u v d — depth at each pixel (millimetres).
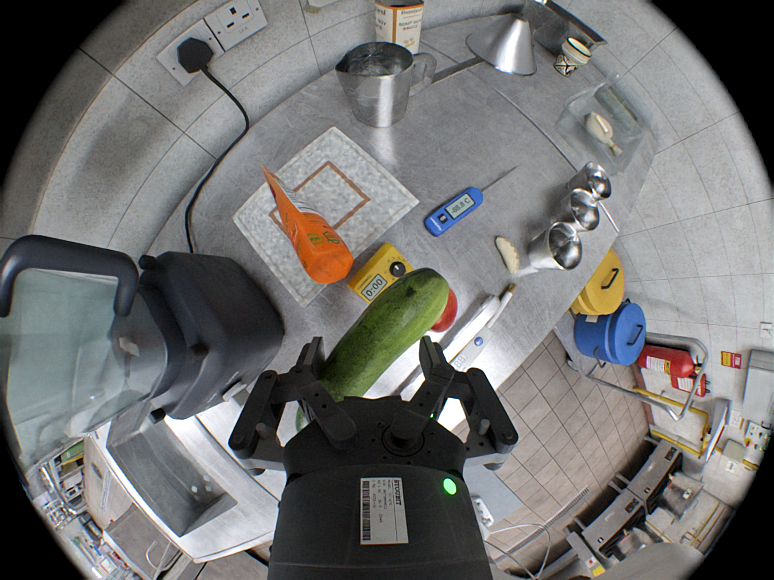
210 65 191
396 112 331
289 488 63
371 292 341
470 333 346
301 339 376
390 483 57
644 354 959
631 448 1319
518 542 1336
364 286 334
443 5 291
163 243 370
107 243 265
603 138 330
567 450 1308
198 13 87
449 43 356
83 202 163
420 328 169
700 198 309
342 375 162
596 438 1308
